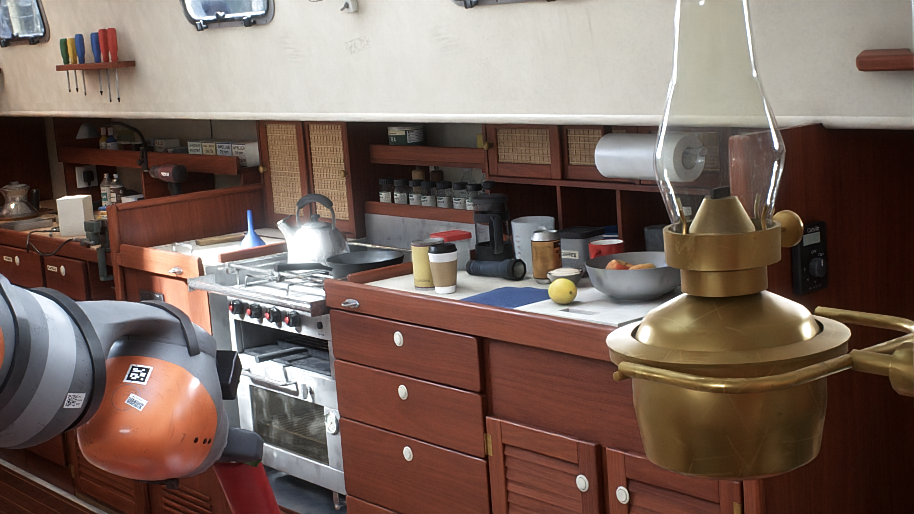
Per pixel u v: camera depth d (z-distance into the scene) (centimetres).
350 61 345.1
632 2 267.6
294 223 439.7
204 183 520.9
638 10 267.1
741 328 67.6
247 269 373.7
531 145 349.7
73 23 455.8
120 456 133.3
